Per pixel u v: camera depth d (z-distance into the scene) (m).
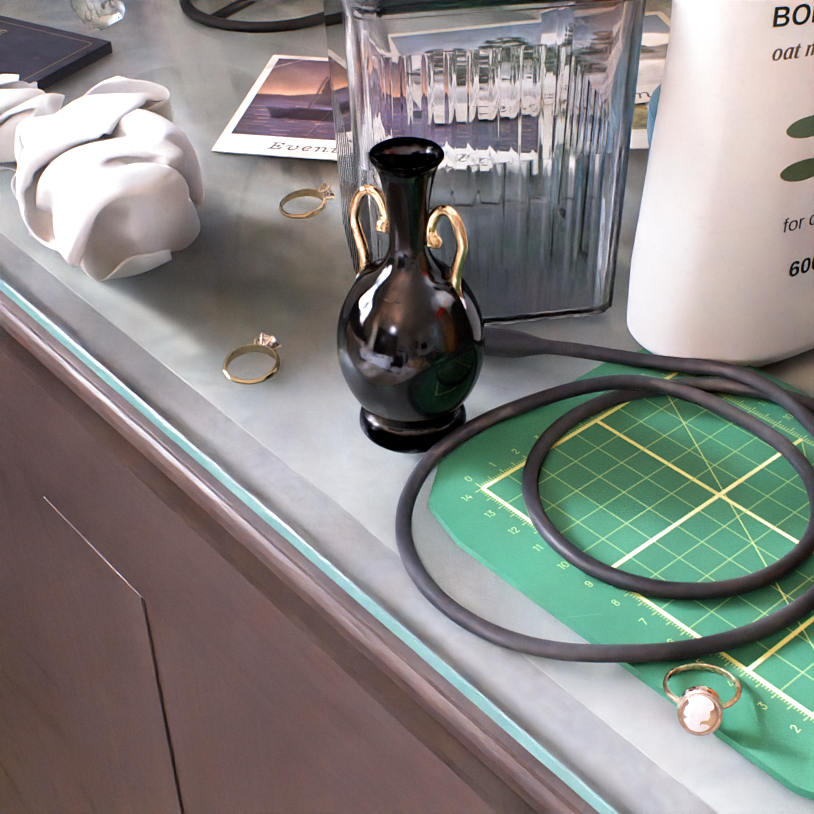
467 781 0.395
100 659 0.639
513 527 0.419
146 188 0.493
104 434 0.514
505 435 0.454
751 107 0.427
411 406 0.433
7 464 0.634
